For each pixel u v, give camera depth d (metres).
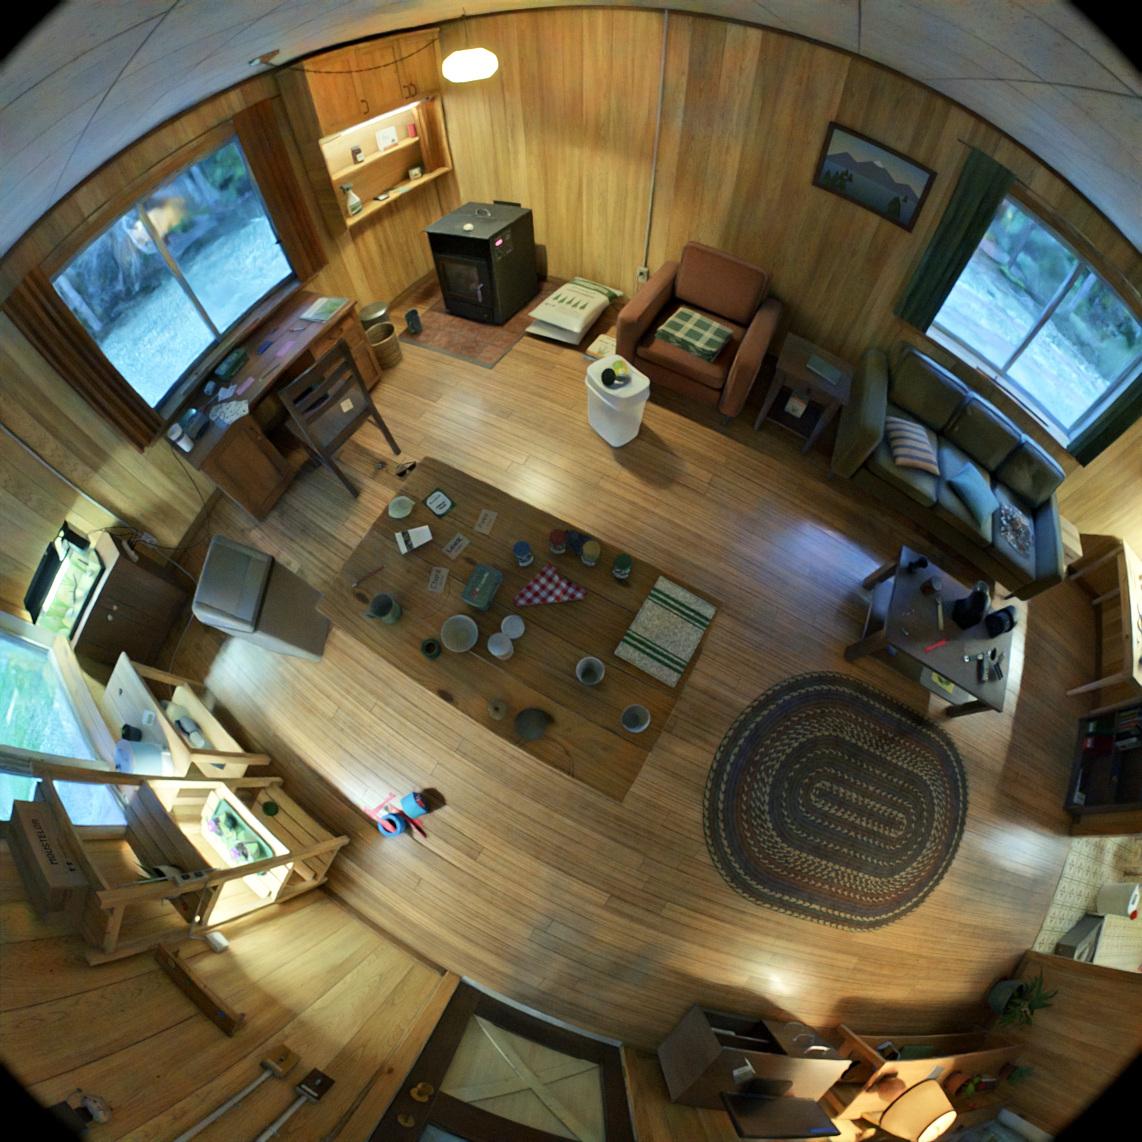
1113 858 1.093
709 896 1.677
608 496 2.488
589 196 2.406
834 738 1.938
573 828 1.844
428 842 1.812
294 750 1.964
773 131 1.441
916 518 2.220
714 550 2.355
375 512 2.490
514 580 1.522
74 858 0.462
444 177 2.640
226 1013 0.513
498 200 2.712
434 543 1.580
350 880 1.708
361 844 1.790
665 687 1.377
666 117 1.649
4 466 0.915
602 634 1.447
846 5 0.218
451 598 1.502
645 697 1.367
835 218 1.714
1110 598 1.888
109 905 0.432
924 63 0.361
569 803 1.892
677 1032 1.314
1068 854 1.312
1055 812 1.501
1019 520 1.844
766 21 0.730
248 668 2.130
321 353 2.246
